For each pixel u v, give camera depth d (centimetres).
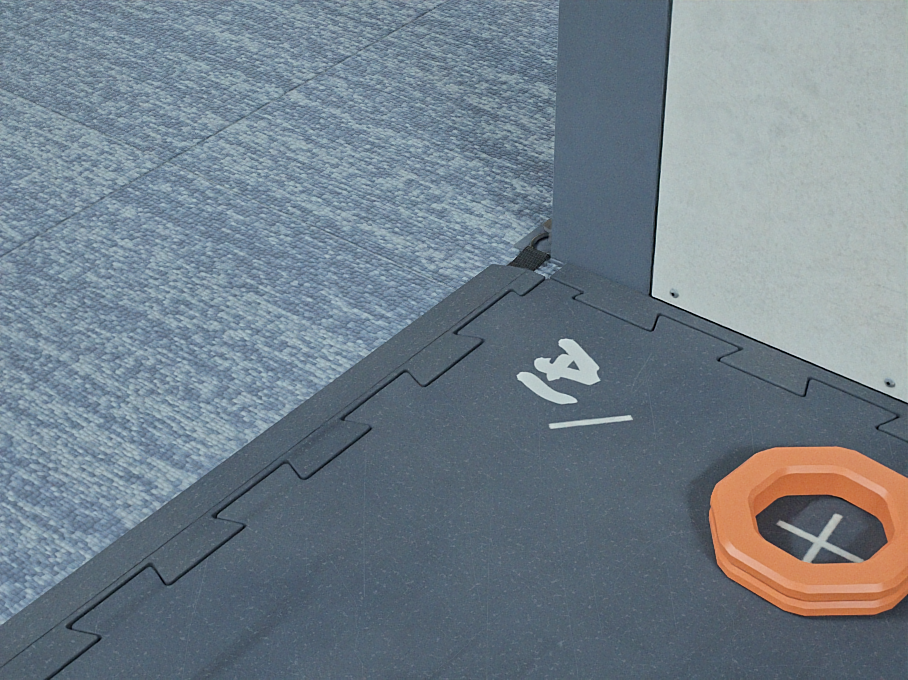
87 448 110.6
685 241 117.7
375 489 106.0
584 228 122.7
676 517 104.0
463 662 95.2
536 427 110.5
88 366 117.2
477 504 105.0
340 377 115.7
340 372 116.6
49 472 108.9
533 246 127.1
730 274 116.6
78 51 151.4
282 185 134.5
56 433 111.8
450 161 137.1
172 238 128.9
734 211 114.0
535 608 98.3
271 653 95.7
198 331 120.1
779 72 106.9
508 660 95.3
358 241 128.5
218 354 118.1
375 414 111.5
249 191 133.9
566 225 123.6
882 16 100.8
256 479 106.8
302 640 96.5
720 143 112.1
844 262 110.5
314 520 103.9
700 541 102.4
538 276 123.2
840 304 112.3
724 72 109.4
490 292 122.0
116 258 127.0
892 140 104.3
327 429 110.4
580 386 113.7
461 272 125.4
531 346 117.0
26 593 100.8
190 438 111.4
